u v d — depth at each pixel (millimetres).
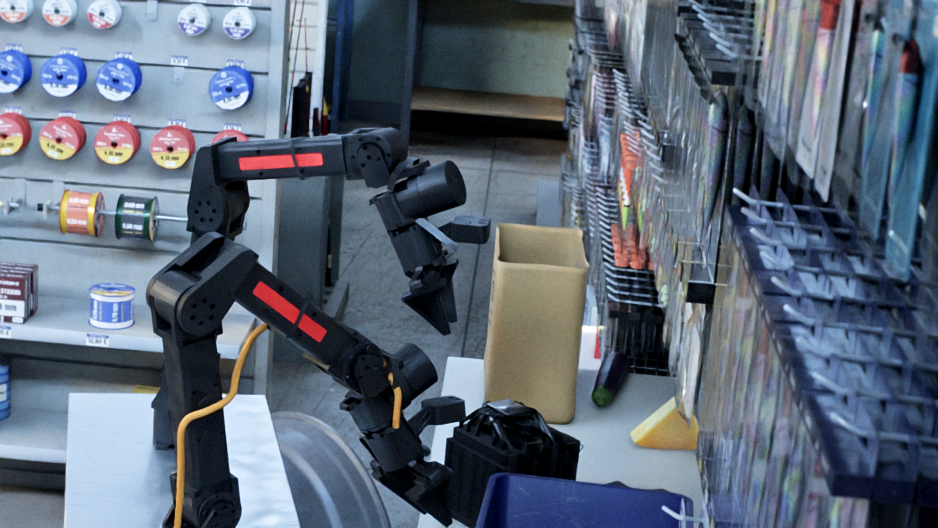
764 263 1411
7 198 4083
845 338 1221
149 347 3897
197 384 2034
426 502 2220
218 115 3970
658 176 2445
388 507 4634
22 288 3910
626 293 3193
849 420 1065
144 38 3937
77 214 3925
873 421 1072
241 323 4034
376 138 2316
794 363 1167
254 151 2390
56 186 4058
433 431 5182
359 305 6337
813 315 1222
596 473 2643
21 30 3962
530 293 2772
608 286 3193
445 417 2232
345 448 3524
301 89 5748
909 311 1237
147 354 4159
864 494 988
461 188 2334
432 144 9109
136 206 3919
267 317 2063
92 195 3946
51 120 4029
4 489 4271
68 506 2351
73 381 4200
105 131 3935
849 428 1011
